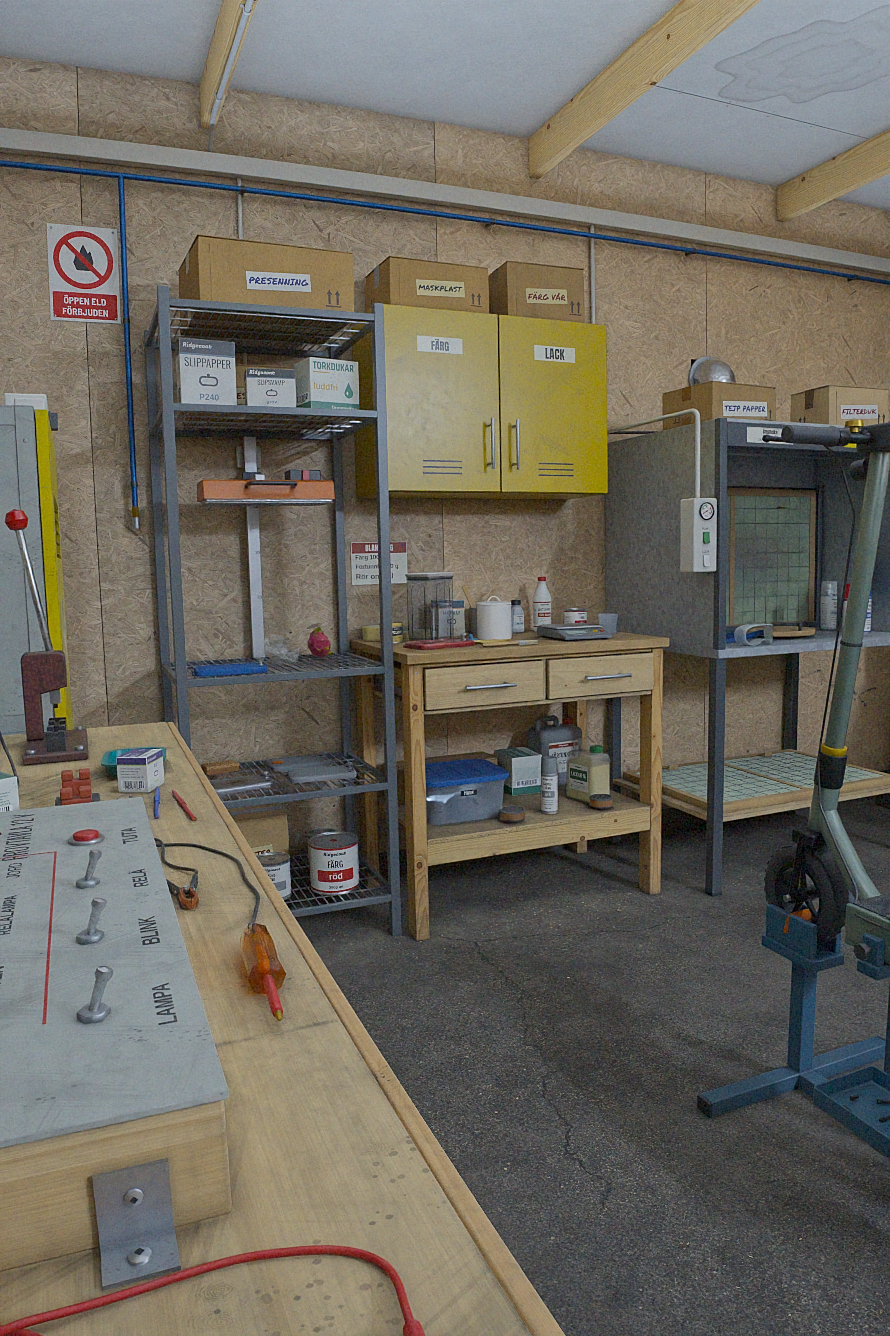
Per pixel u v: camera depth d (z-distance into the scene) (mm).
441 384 2926
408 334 2866
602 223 3372
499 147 3224
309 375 2609
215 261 2465
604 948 2681
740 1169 1676
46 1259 347
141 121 2755
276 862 2738
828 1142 1743
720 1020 2238
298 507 3074
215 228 2876
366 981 2503
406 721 2718
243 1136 430
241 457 2960
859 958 1621
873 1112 1517
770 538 3652
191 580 2960
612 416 3516
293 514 3070
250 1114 448
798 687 3948
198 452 2928
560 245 3357
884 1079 1582
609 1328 1322
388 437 2874
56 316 2719
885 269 3946
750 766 3663
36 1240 345
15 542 1515
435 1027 2245
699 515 2887
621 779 3606
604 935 2775
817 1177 1642
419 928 2766
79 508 2805
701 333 3641
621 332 3495
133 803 824
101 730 1524
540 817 2961
